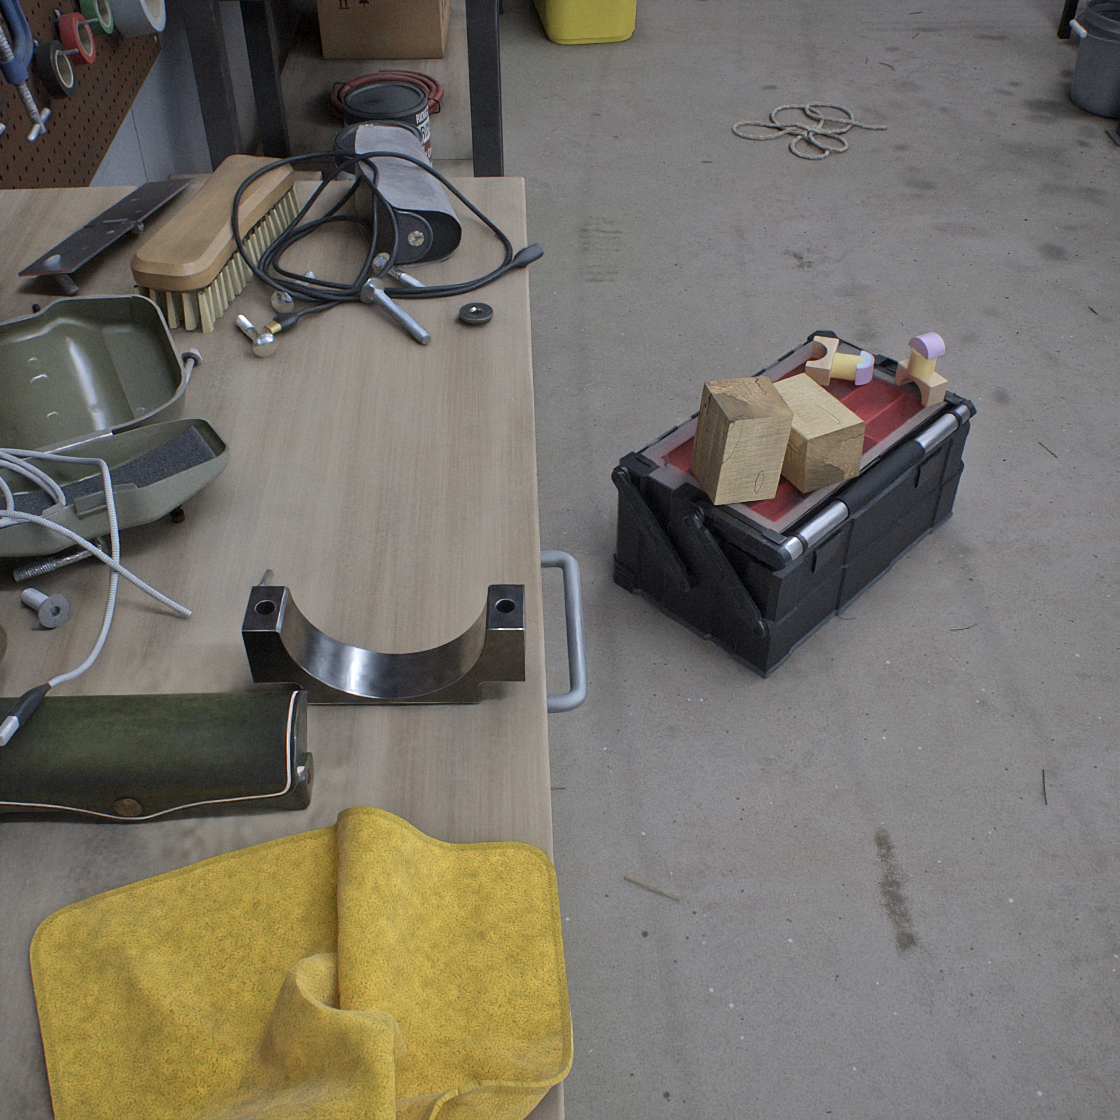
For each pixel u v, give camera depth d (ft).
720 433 5.851
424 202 3.234
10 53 4.333
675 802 5.745
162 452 2.587
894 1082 4.776
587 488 7.404
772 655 6.238
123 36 6.055
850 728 6.067
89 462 2.472
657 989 5.064
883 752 5.958
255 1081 1.666
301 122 9.448
